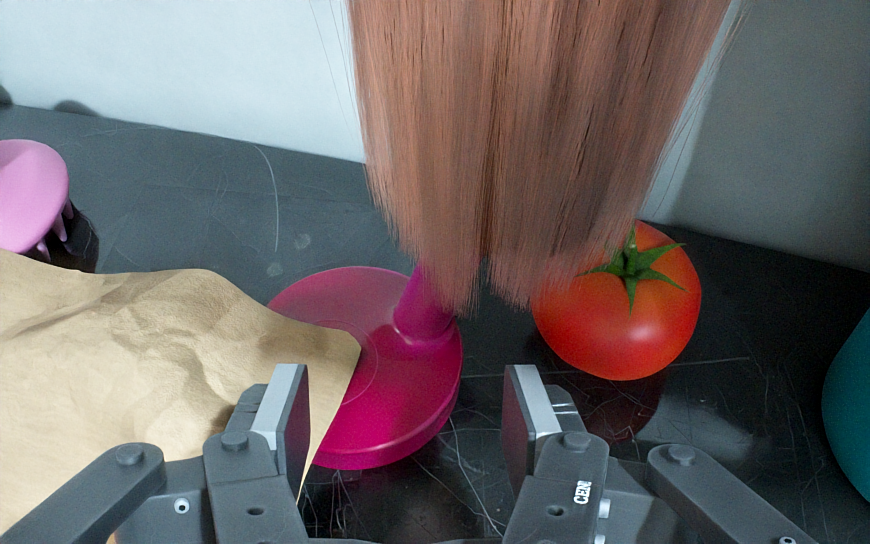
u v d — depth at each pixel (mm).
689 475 126
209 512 130
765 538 107
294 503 108
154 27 314
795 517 233
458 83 149
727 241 310
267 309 264
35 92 369
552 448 136
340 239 310
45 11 322
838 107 252
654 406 261
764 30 240
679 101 141
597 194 164
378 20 144
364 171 335
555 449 135
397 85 153
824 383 260
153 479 125
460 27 140
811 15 229
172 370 226
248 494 110
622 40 130
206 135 352
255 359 244
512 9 139
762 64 250
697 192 303
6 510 230
